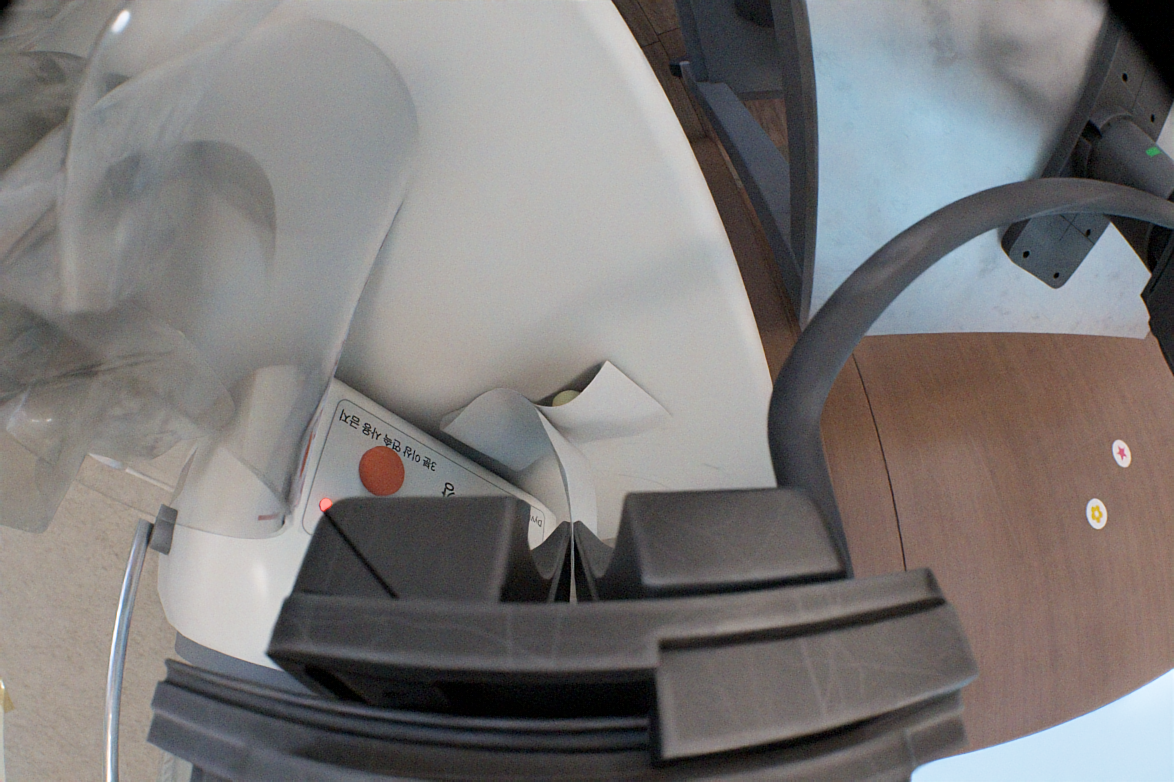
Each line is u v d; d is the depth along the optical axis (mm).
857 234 173
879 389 448
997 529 312
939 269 174
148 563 370
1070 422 280
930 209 144
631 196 111
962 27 57
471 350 178
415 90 82
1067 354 296
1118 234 83
